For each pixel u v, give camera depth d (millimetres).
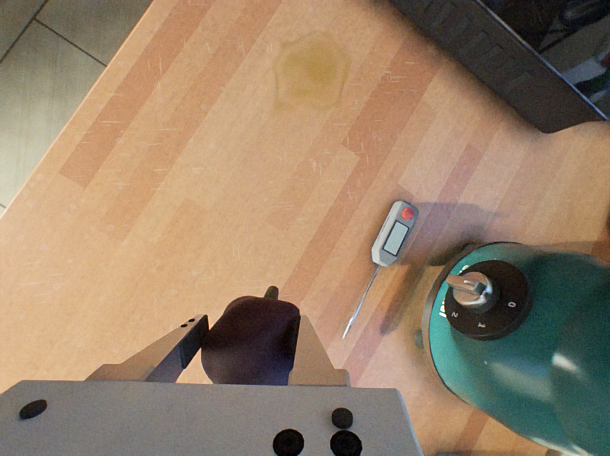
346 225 281
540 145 325
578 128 335
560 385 174
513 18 237
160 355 124
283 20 265
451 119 302
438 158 300
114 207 241
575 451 189
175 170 250
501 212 316
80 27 982
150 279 247
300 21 268
